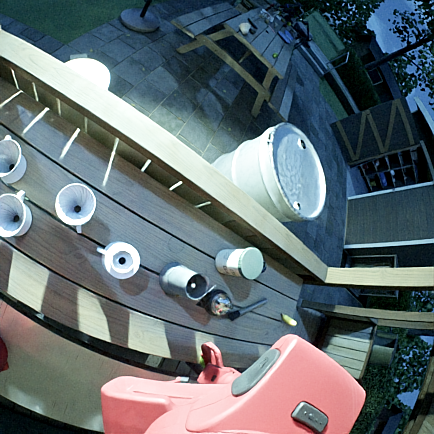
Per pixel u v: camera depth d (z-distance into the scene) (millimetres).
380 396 2797
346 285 850
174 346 570
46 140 422
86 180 488
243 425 50
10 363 321
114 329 479
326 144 3550
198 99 1823
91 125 519
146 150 489
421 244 2111
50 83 338
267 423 51
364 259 3223
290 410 54
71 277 438
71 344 467
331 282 907
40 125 409
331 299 2972
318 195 1238
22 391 311
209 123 1860
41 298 380
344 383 62
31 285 370
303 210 1096
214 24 1518
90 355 493
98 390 473
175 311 592
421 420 610
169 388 138
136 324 517
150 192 594
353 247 3192
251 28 1284
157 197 605
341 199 3602
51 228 423
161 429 55
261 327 791
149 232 579
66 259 437
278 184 950
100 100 420
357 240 3197
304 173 1161
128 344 492
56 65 342
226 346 679
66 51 1076
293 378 64
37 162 407
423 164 3743
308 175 1190
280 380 64
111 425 84
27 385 331
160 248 592
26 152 387
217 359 483
